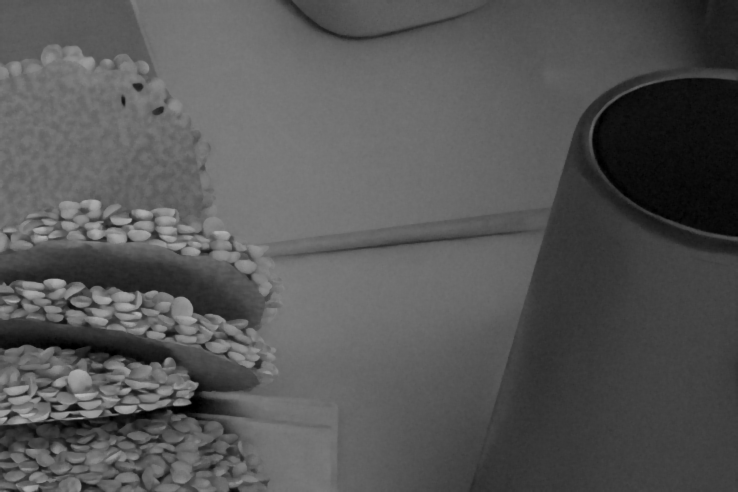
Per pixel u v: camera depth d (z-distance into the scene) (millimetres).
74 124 598
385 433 573
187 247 528
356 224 648
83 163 600
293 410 578
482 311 613
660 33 732
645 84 440
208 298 557
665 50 723
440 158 675
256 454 527
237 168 673
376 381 590
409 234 636
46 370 497
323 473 543
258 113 697
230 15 747
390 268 630
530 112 695
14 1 707
